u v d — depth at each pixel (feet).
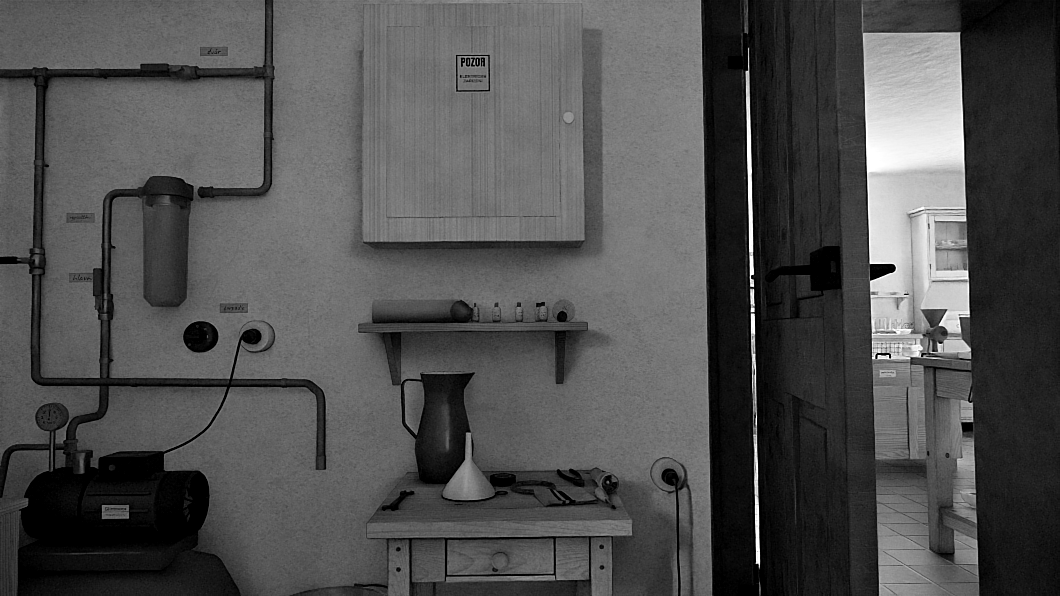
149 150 6.352
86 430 6.242
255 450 6.248
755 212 6.057
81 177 6.336
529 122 5.867
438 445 5.696
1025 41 6.959
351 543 6.222
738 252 6.286
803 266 3.584
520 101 5.874
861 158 3.404
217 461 6.241
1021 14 7.011
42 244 6.307
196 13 6.408
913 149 19.440
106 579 5.186
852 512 3.347
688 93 6.419
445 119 5.861
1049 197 6.659
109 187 6.334
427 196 5.833
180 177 6.344
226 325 6.292
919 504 12.358
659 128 6.403
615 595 6.224
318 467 5.657
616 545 6.242
